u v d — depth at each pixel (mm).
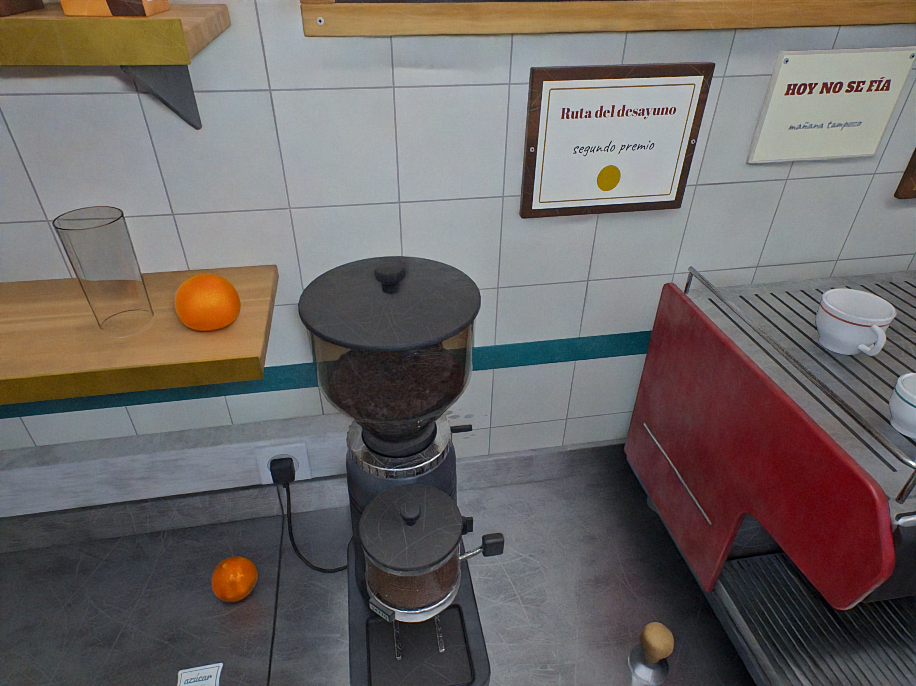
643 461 1052
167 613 946
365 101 734
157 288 770
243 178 762
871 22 758
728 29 763
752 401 734
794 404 673
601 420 1132
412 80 730
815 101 830
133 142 716
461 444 1104
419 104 747
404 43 706
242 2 656
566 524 1093
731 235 943
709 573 871
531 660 887
